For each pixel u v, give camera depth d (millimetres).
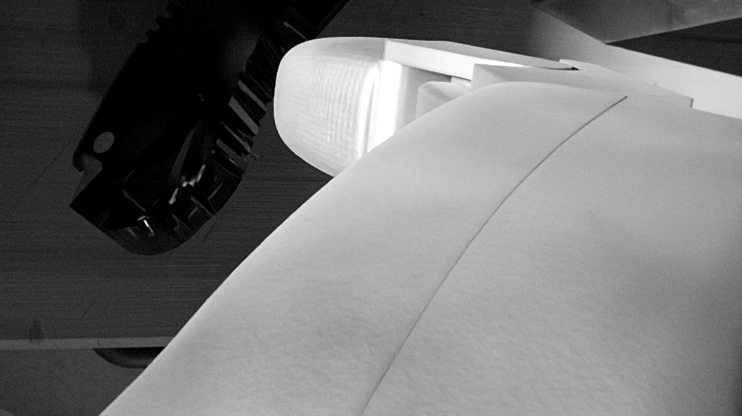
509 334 53
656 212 63
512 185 67
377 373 52
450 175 69
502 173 69
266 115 268
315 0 239
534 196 65
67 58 254
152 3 259
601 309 55
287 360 54
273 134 269
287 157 270
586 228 61
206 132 226
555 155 72
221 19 241
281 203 270
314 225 66
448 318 55
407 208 65
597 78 131
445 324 54
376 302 57
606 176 68
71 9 253
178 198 222
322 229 65
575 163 70
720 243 61
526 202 64
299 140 169
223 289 63
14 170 252
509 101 87
